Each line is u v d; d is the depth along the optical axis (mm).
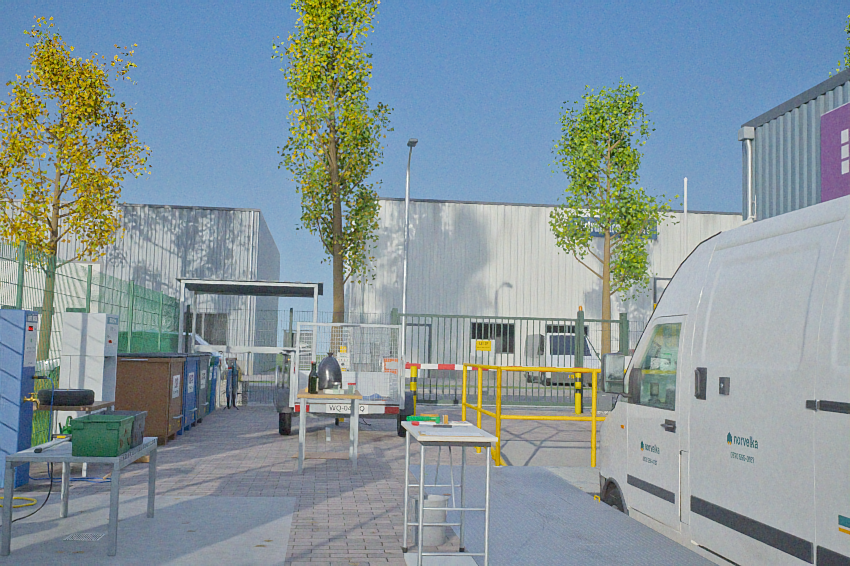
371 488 7848
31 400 7468
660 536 6072
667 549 5666
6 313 7425
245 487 7720
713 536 5559
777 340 4899
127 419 5342
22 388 7422
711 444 5606
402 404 11854
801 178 11578
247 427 13466
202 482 7939
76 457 5123
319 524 6180
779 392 4806
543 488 8110
